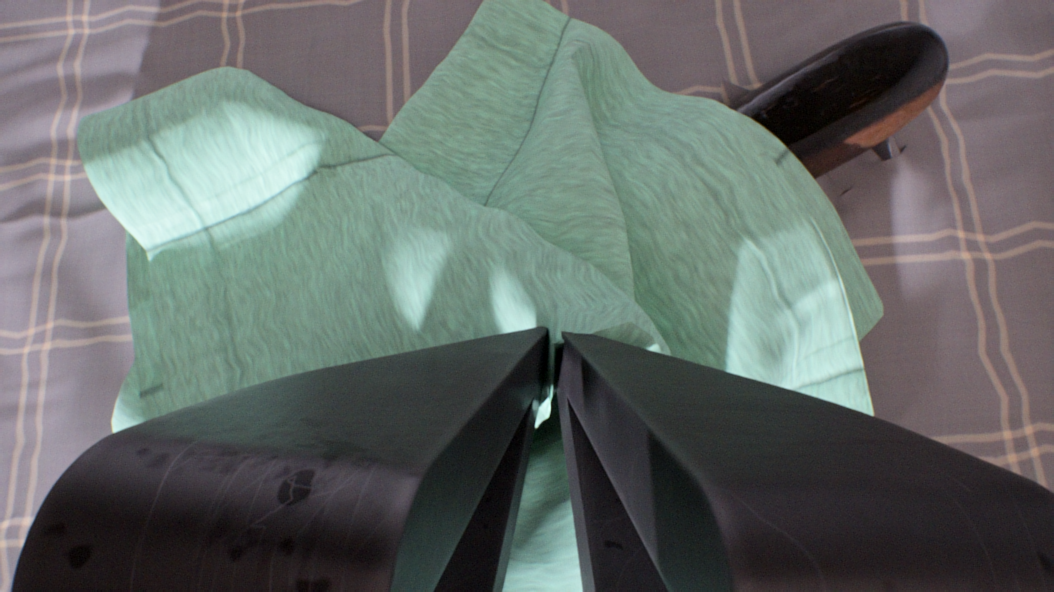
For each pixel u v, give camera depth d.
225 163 0.146
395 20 0.174
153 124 0.147
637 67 0.166
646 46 0.167
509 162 0.148
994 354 0.141
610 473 0.054
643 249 0.120
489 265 0.112
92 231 0.164
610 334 0.093
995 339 0.142
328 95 0.170
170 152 0.145
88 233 0.164
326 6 0.177
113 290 0.159
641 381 0.055
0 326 0.159
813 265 0.122
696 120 0.129
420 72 0.169
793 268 0.120
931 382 0.141
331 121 0.148
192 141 0.145
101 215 0.165
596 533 0.068
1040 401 0.138
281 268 0.146
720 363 0.115
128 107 0.154
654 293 0.120
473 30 0.157
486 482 0.051
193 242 0.151
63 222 0.165
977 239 0.148
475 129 0.157
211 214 0.151
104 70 0.176
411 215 0.130
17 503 0.148
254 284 0.146
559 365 0.097
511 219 0.117
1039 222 0.148
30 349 0.157
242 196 0.150
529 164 0.128
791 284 0.119
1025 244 0.147
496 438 0.054
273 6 0.178
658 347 0.093
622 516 0.070
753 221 0.118
